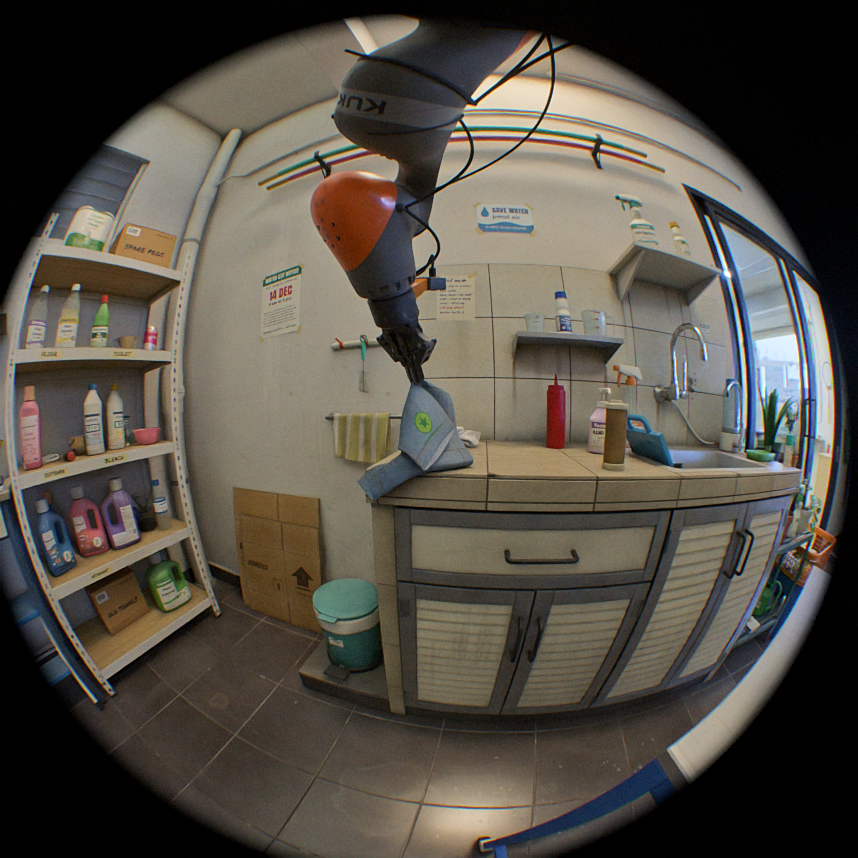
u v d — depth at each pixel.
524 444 0.852
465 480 0.508
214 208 1.073
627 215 0.667
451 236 0.857
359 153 0.812
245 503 1.201
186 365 1.225
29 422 0.291
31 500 0.372
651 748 0.290
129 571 0.752
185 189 0.858
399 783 0.407
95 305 0.632
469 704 0.605
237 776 0.304
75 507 0.519
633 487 0.436
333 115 0.161
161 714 0.400
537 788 0.325
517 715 0.605
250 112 0.712
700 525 0.410
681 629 0.433
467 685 0.590
